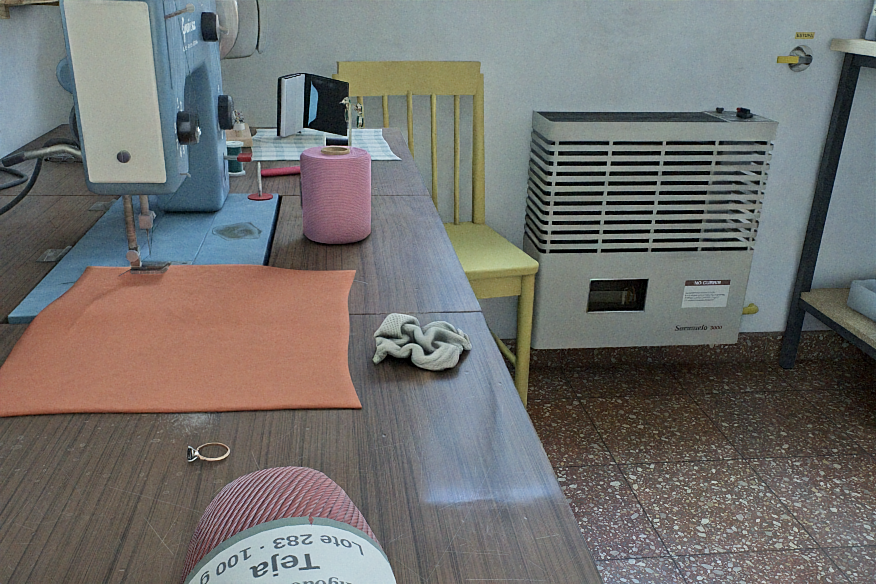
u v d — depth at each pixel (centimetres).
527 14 189.8
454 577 37.5
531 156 200.5
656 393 212.8
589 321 202.7
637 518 163.2
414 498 43.0
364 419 50.5
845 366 231.8
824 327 233.1
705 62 199.7
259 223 87.6
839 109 201.6
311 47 186.2
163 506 41.9
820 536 160.1
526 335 176.2
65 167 110.3
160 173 63.4
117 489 43.1
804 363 232.7
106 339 60.0
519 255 175.4
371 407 51.9
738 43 199.0
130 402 51.4
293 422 49.9
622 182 193.1
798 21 199.0
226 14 92.0
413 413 51.3
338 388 53.8
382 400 52.8
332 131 137.8
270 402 51.9
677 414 202.9
